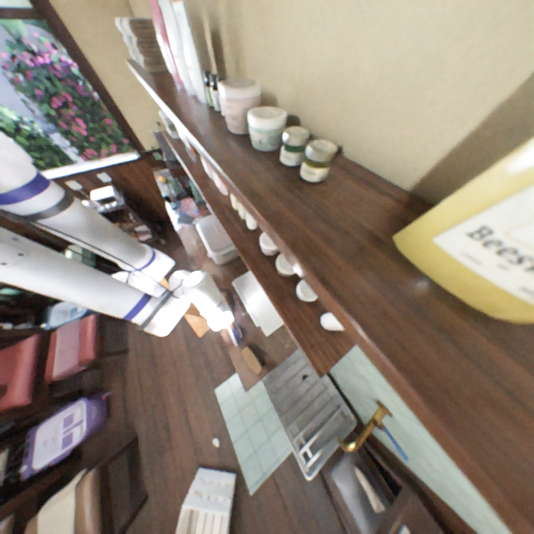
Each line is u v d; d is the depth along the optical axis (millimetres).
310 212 186
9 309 1322
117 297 391
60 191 382
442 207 120
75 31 975
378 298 129
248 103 266
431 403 94
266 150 269
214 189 775
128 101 1300
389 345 110
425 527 597
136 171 1695
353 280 138
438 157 178
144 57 604
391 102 190
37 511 999
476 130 149
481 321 120
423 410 96
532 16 109
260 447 1157
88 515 784
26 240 313
